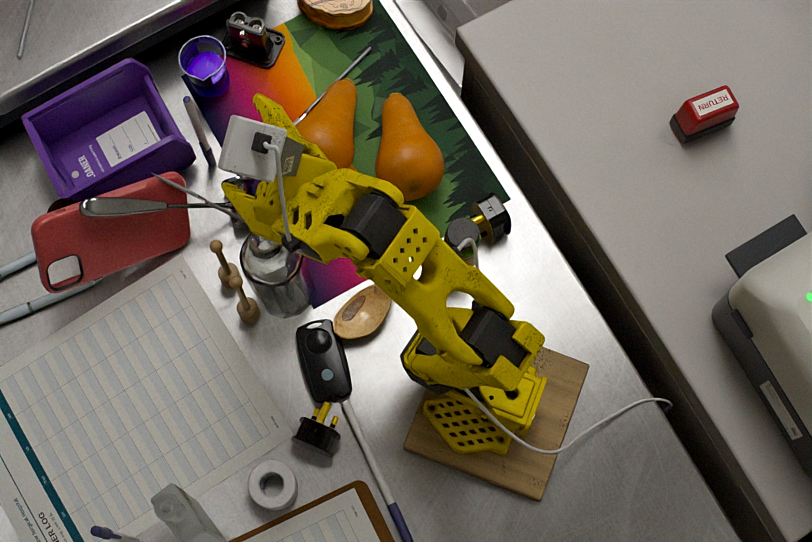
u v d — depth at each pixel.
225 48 1.122
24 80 1.031
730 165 1.071
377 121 1.105
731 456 1.002
